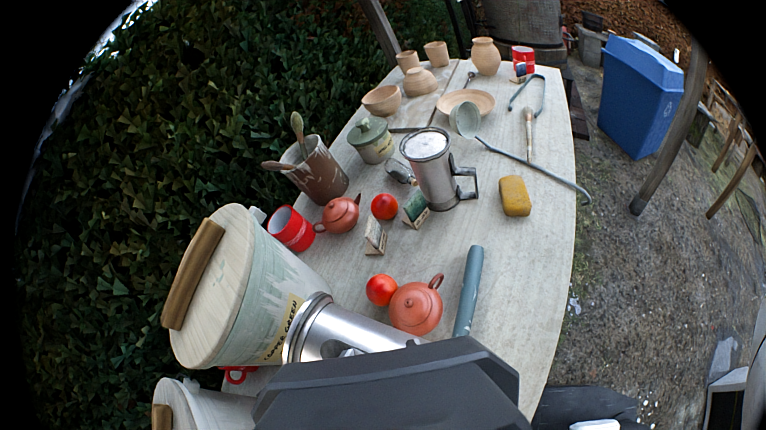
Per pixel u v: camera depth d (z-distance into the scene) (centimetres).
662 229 83.0
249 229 27.0
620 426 50.8
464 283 38.1
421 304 36.2
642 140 80.0
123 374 34.4
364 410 6.7
